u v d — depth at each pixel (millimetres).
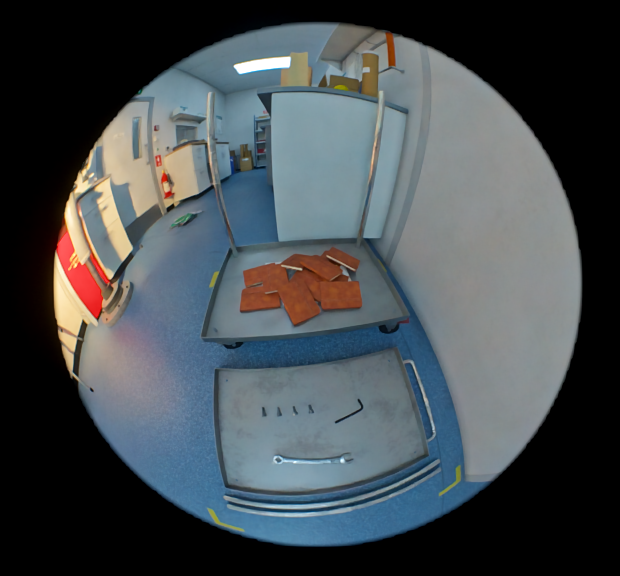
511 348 172
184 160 1315
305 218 699
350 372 450
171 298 595
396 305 487
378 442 288
